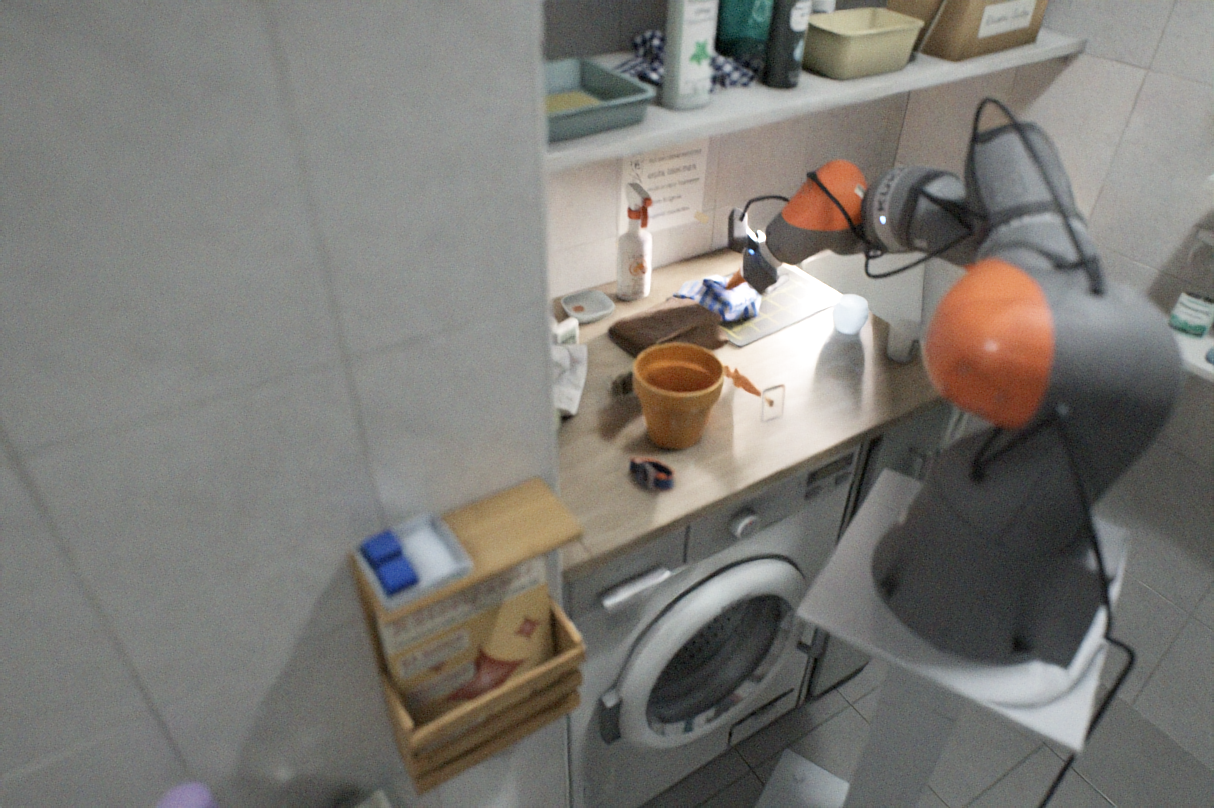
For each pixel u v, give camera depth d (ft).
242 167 2.054
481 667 3.419
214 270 2.146
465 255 2.526
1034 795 6.001
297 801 3.437
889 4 5.014
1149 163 5.211
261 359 2.342
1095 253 3.257
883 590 3.519
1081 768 6.171
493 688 3.514
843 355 5.117
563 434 4.465
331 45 2.022
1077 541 3.143
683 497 4.096
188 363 2.235
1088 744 6.323
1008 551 3.085
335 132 2.131
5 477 2.135
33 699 2.515
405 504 2.916
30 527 2.236
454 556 2.862
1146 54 5.039
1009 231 3.339
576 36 4.730
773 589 4.868
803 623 5.343
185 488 2.422
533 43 2.300
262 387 2.391
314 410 2.520
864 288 6.478
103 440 2.220
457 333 2.659
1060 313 2.658
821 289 5.738
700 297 5.468
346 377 2.522
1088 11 5.235
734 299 5.406
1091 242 3.273
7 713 2.492
